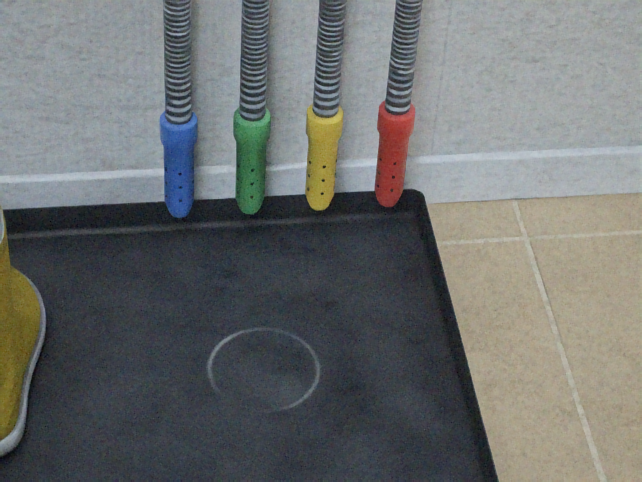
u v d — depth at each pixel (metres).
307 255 1.512
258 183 1.457
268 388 1.393
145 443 1.343
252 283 1.482
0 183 1.484
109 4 1.375
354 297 1.476
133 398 1.377
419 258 1.517
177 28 1.328
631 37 1.474
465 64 1.471
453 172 1.548
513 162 1.549
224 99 1.462
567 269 1.519
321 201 1.480
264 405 1.379
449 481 1.331
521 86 1.497
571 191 1.586
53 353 1.409
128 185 1.506
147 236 1.519
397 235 1.537
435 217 1.561
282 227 1.537
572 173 1.569
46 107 1.443
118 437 1.346
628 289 1.505
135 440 1.345
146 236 1.519
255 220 1.537
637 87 1.517
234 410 1.373
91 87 1.434
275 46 1.428
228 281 1.482
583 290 1.501
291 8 1.402
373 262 1.510
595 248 1.542
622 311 1.484
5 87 1.421
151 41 1.407
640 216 1.577
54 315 1.441
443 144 1.535
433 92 1.489
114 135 1.475
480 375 1.419
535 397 1.404
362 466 1.338
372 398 1.391
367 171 1.532
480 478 1.334
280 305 1.464
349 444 1.354
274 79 1.454
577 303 1.488
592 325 1.469
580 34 1.464
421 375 1.413
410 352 1.431
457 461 1.347
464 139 1.534
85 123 1.461
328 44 1.361
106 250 1.503
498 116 1.519
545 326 1.465
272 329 1.442
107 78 1.429
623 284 1.509
